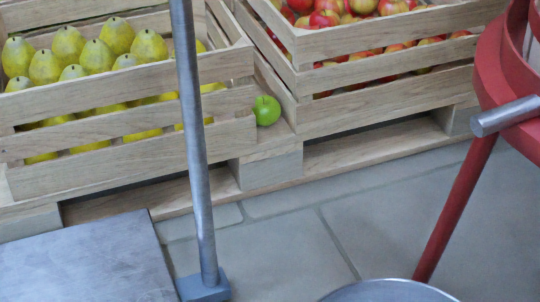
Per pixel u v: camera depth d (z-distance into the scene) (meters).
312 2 1.580
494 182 1.529
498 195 1.494
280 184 1.514
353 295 1.017
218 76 1.283
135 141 1.312
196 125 1.014
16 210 1.300
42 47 1.518
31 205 1.306
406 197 1.497
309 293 1.292
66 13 1.490
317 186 1.532
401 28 1.374
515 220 1.432
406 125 1.667
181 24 0.907
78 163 1.291
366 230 1.420
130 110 1.262
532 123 0.690
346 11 1.607
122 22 1.447
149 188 1.502
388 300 1.032
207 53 1.246
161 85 1.252
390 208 1.471
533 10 0.728
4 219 1.302
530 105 0.681
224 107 1.330
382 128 1.659
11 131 1.209
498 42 0.822
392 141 1.618
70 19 1.502
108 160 1.311
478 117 0.674
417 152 1.614
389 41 1.382
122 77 1.213
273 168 1.477
